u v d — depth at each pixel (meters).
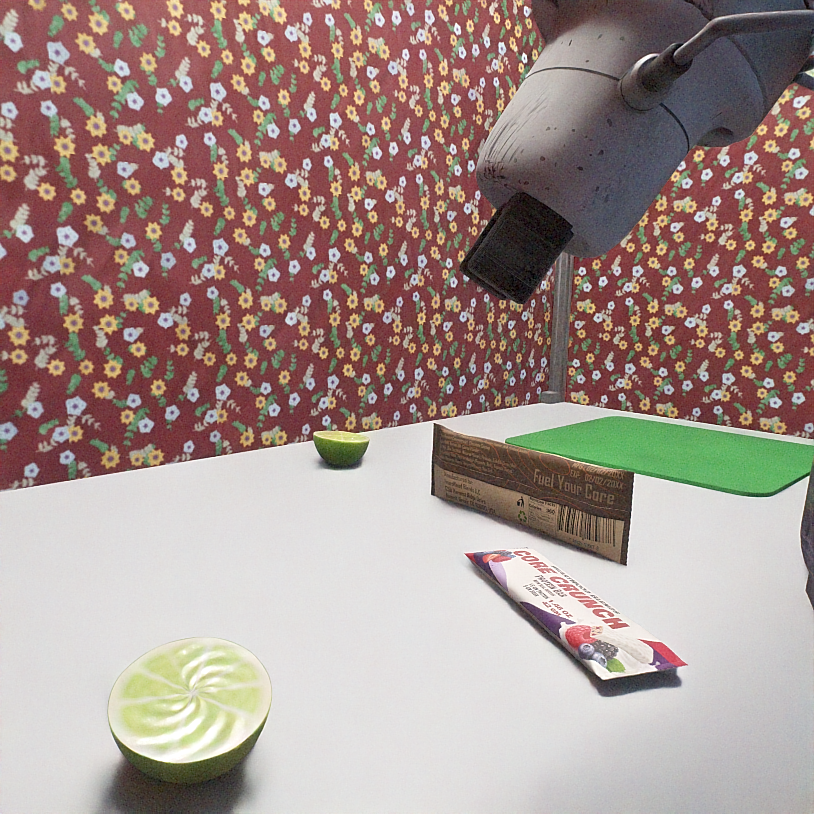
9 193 0.539
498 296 0.238
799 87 0.841
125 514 0.516
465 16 0.866
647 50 0.174
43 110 0.548
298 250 0.736
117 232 0.601
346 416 0.814
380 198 0.807
